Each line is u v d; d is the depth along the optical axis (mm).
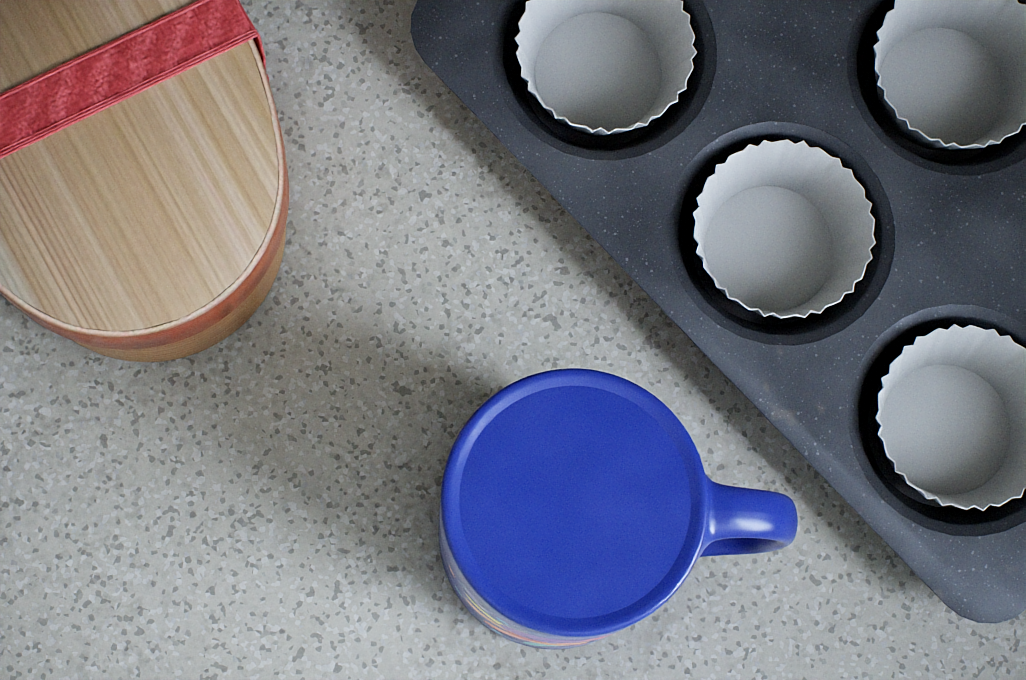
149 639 654
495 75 670
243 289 618
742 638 662
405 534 665
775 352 654
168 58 622
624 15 699
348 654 656
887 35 688
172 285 609
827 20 678
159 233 612
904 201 667
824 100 673
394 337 678
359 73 696
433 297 681
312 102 694
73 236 610
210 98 621
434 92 696
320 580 660
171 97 621
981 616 640
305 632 657
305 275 681
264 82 623
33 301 606
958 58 702
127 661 653
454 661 657
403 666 656
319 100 694
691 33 670
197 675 653
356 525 665
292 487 666
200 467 666
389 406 673
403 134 693
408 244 685
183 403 670
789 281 683
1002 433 676
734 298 651
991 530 646
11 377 670
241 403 671
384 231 685
